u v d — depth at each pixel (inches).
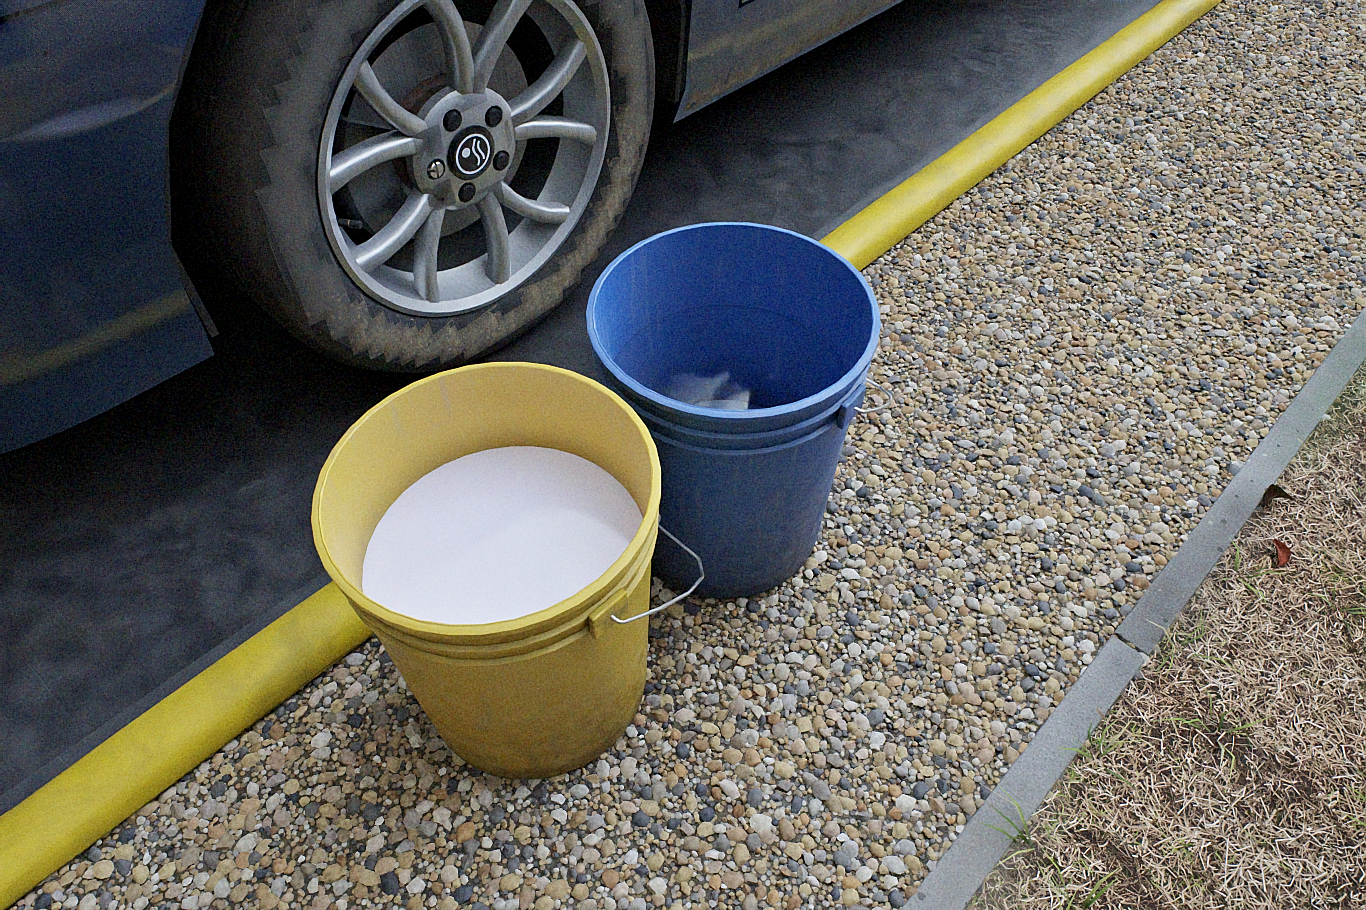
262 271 42.80
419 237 50.07
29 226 35.05
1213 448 53.33
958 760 41.68
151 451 52.86
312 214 42.94
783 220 66.70
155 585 47.28
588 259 58.59
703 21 55.22
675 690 43.86
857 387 37.70
